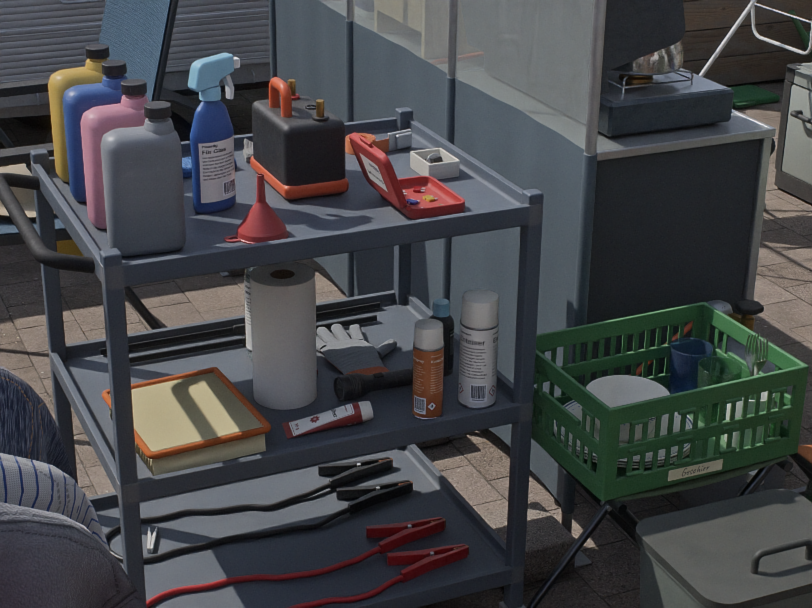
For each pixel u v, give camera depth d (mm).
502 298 3146
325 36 3864
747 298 3206
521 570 2660
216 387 2511
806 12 6359
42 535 686
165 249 2215
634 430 2393
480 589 2635
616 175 2956
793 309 4201
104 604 735
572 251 2818
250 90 6255
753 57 6332
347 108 3748
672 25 2878
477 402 2540
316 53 3957
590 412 2407
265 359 2507
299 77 4108
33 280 4334
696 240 3102
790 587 2209
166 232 2203
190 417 2412
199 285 4314
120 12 3764
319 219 2366
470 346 2502
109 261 2111
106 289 2127
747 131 3039
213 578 2647
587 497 3246
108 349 2175
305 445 2378
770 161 5442
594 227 2980
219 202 2384
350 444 2402
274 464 2355
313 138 2410
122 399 2202
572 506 2988
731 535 2339
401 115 2795
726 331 2697
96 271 2162
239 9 4585
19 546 679
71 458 2778
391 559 2684
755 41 6305
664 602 2317
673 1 2857
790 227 4809
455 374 2670
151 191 2170
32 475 784
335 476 2938
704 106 3027
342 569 2678
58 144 2480
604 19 2595
